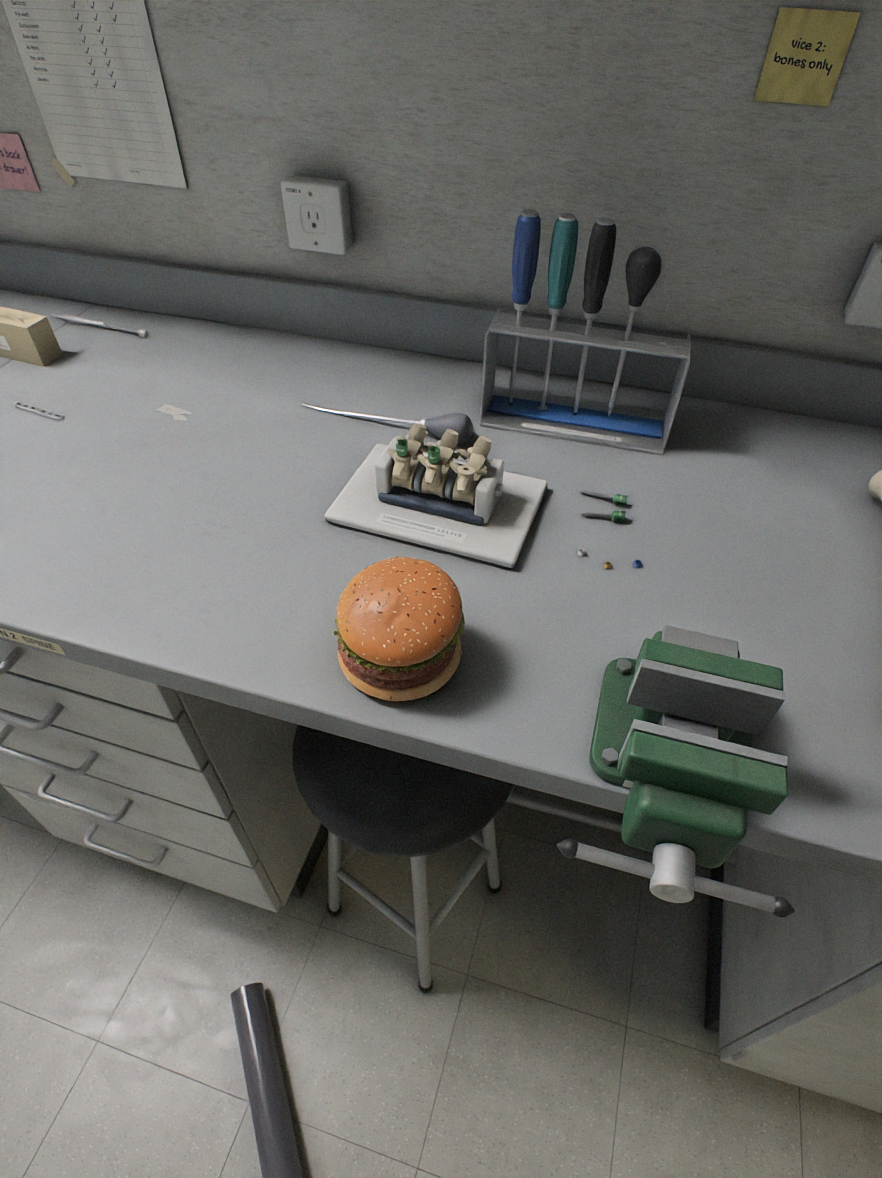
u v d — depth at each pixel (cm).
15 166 101.0
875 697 60.4
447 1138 110.7
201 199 96.8
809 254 79.8
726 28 67.8
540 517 76.6
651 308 89.6
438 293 96.7
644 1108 113.7
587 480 81.4
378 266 96.4
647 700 50.2
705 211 79.8
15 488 79.3
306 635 64.6
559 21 71.2
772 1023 93.7
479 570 70.8
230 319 107.6
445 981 126.8
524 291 78.9
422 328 99.2
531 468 82.9
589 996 125.2
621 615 66.8
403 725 58.0
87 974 126.6
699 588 69.4
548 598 68.2
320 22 77.4
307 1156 108.9
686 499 79.2
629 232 83.8
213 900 136.3
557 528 75.4
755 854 116.1
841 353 86.6
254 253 100.4
